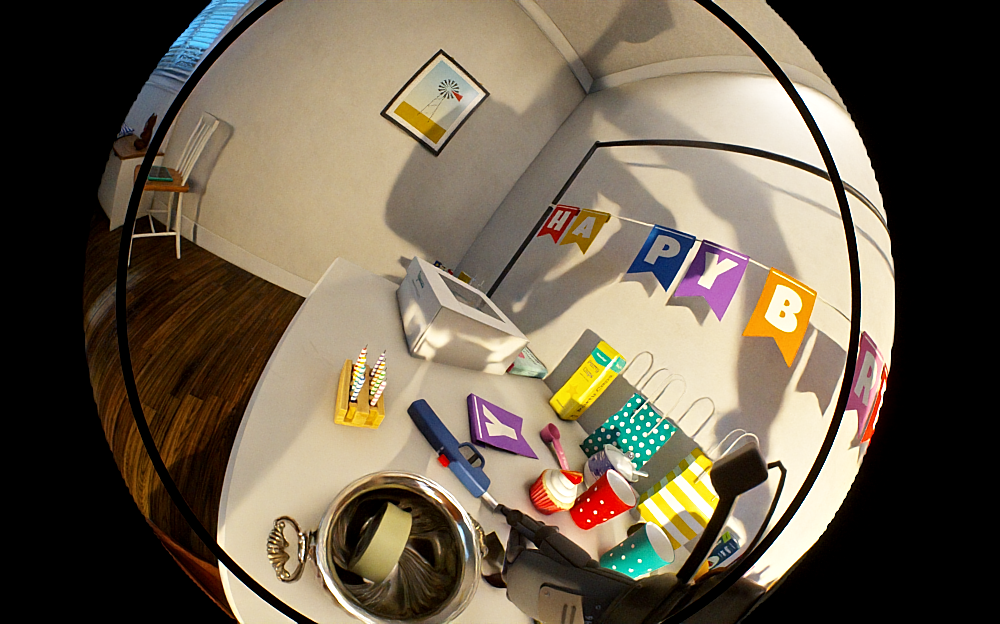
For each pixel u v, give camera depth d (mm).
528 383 615
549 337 802
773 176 273
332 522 56
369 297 457
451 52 859
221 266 748
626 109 914
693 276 305
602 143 636
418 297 432
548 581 56
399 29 648
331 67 633
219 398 383
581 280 791
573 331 734
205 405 317
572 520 214
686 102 585
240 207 754
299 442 129
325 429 160
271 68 434
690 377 400
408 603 51
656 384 463
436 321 365
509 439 320
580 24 746
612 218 777
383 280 597
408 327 426
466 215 1516
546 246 1015
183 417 213
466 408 345
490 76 1039
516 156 1436
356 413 180
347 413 182
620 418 401
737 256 240
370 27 570
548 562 69
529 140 1405
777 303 166
